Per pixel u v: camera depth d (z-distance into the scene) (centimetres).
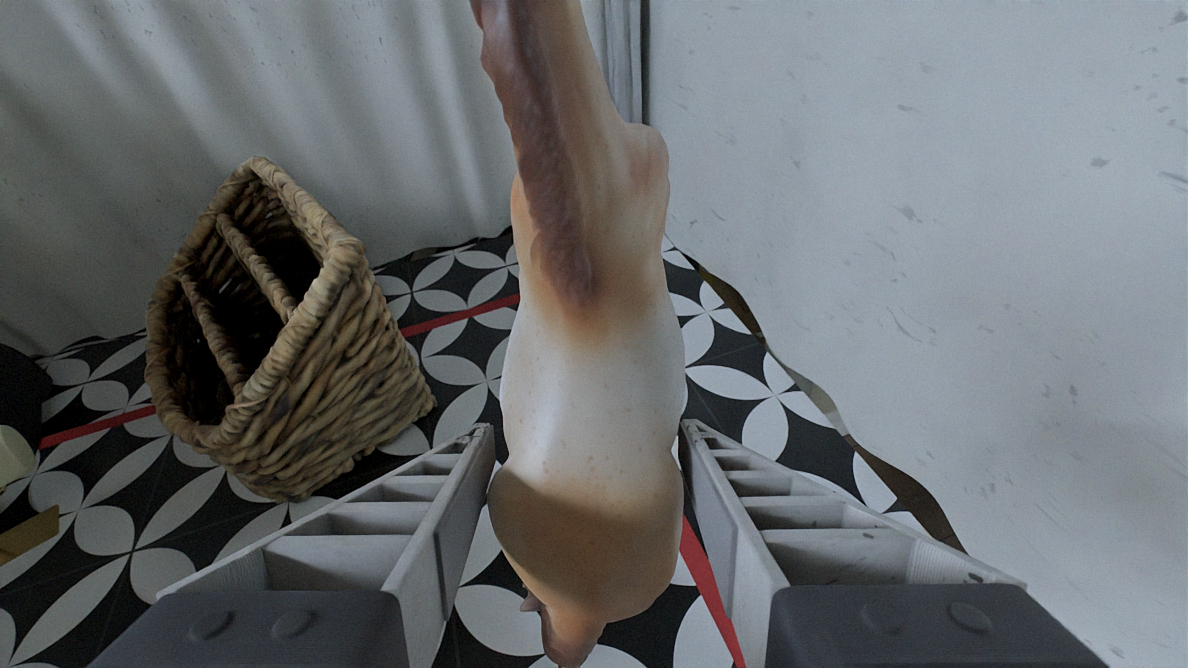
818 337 55.9
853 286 48.9
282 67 65.7
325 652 6.1
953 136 34.6
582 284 10.3
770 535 8.1
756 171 59.9
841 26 40.5
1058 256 31.5
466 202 87.1
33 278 73.6
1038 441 35.8
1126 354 29.1
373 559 8.2
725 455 11.2
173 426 49.4
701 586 44.8
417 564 7.8
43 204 67.1
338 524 9.3
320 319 45.4
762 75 53.4
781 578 7.1
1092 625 35.9
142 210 70.4
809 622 6.3
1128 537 31.5
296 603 6.8
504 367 12.9
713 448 12.3
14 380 65.5
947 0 32.6
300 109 69.5
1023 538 38.5
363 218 82.3
